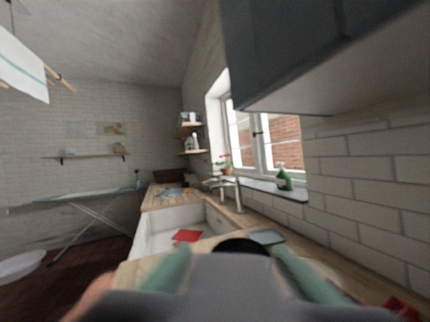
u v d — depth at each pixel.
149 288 0.074
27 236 1.679
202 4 1.112
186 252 0.121
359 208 0.370
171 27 1.287
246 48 0.237
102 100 1.998
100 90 1.994
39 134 1.756
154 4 1.089
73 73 1.833
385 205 0.327
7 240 1.621
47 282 1.255
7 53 0.660
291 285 0.092
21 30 1.222
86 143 1.914
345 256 0.413
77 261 1.505
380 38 0.125
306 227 0.517
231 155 1.351
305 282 0.078
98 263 1.452
